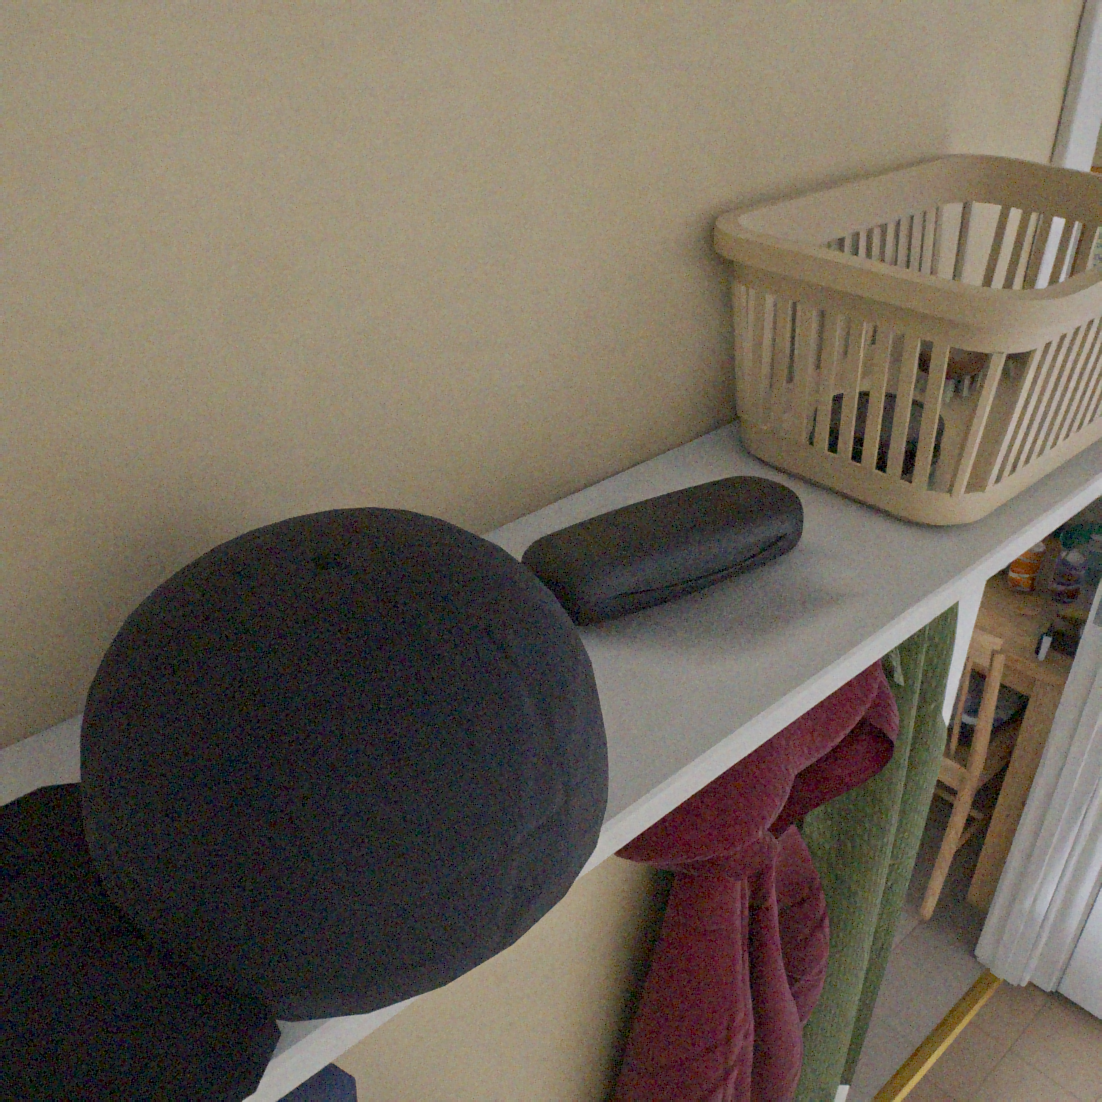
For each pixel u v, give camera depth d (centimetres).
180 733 30.6
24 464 39.1
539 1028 85.5
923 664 94.5
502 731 32.3
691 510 50.9
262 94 39.5
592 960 87.1
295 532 36.3
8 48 33.2
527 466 57.6
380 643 31.7
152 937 32.5
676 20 52.0
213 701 30.7
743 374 61.8
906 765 97.2
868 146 67.3
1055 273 71.3
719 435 67.3
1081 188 68.4
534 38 46.8
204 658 31.6
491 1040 80.8
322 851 29.9
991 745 239.4
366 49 41.6
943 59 69.2
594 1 48.2
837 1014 116.0
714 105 56.3
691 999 82.5
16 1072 29.1
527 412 55.9
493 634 33.4
